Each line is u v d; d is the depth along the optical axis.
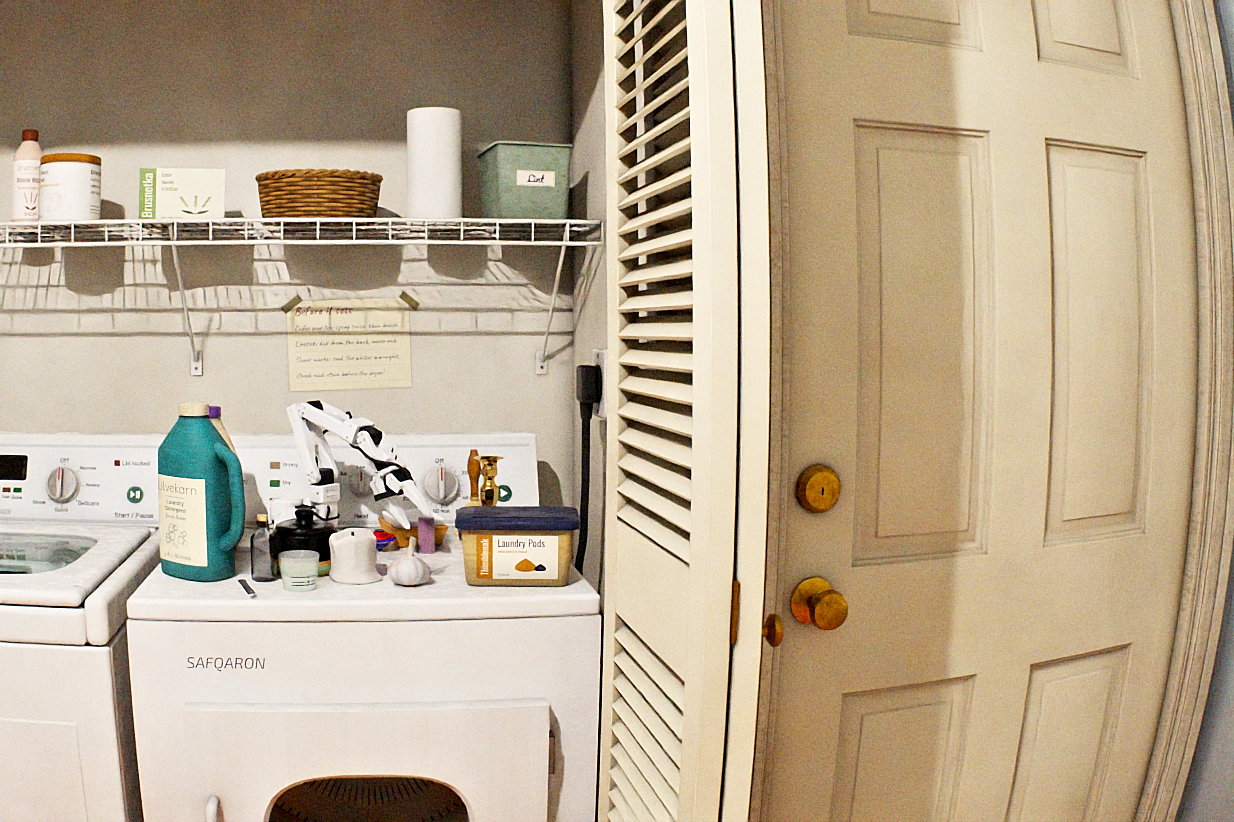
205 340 2.133
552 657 1.441
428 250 2.175
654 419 1.106
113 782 1.381
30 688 1.368
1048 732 1.328
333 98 2.151
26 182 1.946
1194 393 1.345
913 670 1.298
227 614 1.396
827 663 1.284
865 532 1.296
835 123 1.274
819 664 1.283
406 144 2.167
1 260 2.086
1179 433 1.342
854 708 1.299
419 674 1.423
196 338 2.131
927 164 1.290
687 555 0.992
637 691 1.182
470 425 2.189
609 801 1.254
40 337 2.097
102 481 1.923
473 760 1.396
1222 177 1.302
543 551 1.482
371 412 2.169
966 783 1.313
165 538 1.526
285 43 2.139
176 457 1.506
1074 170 1.315
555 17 2.194
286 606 1.404
